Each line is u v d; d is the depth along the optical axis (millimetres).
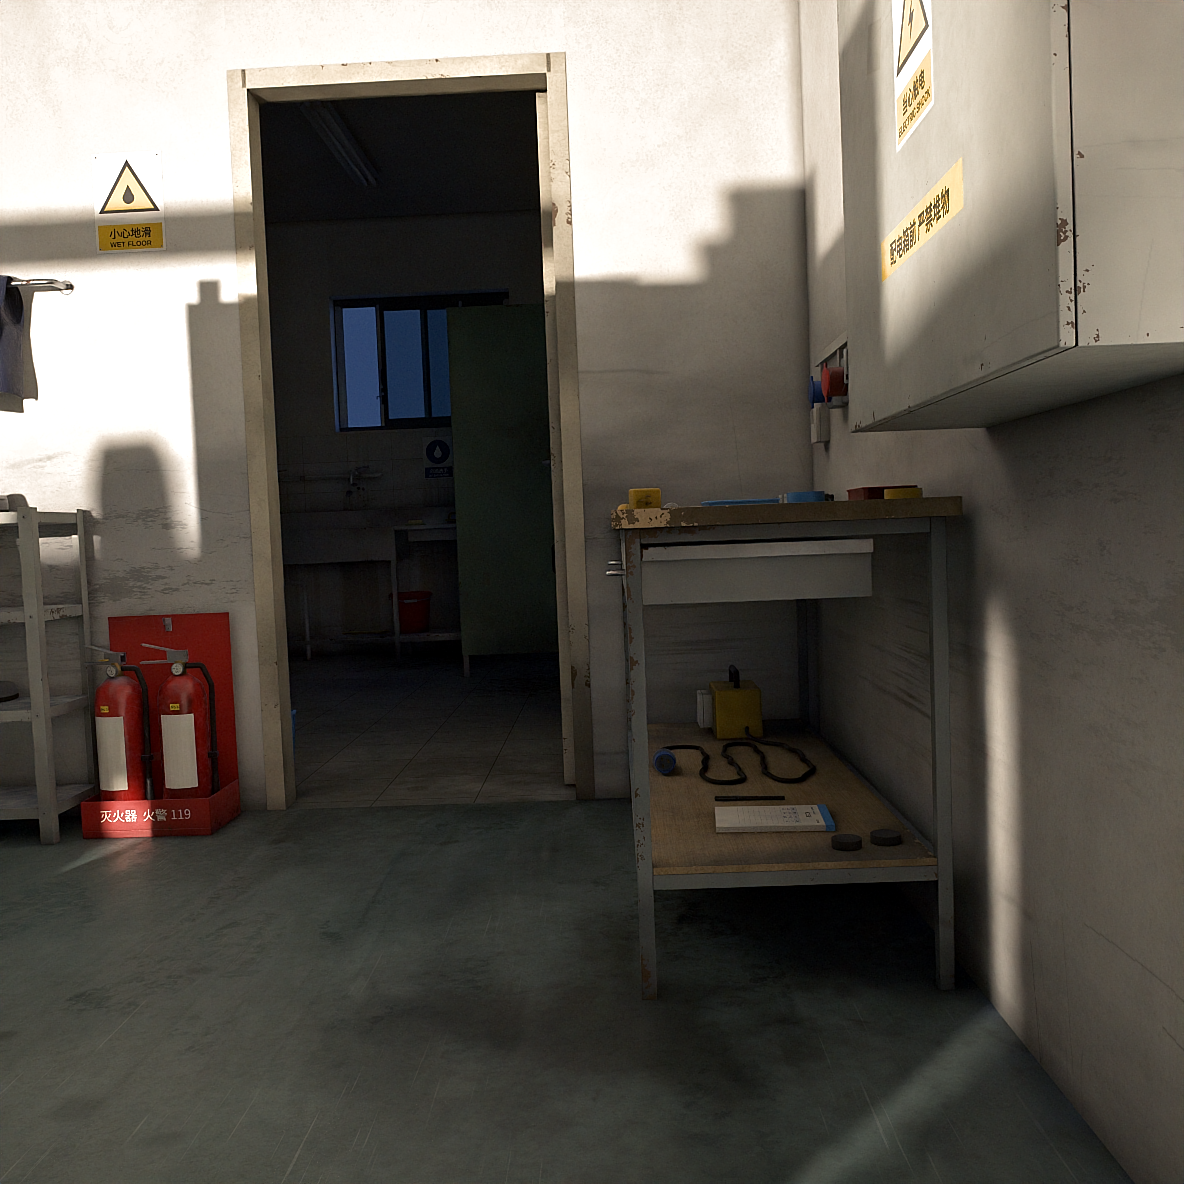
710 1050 1648
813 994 1830
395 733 4459
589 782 3228
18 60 3145
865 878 1814
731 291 3141
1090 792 1361
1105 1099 1345
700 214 3131
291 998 1896
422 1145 1419
